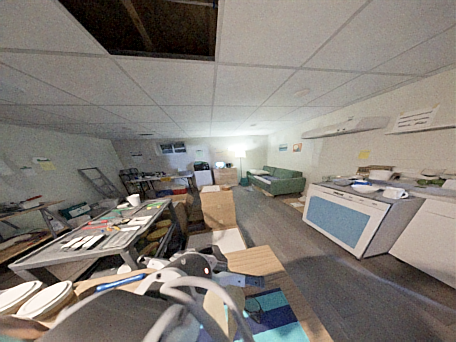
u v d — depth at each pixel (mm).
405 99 1090
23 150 1491
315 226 1300
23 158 1481
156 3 625
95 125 1673
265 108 1427
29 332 253
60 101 987
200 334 291
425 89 987
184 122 1793
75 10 631
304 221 1593
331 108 1573
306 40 574
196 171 3058
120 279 440
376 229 801
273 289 377
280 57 668
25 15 414
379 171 1118
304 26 509
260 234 1392
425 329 608
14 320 242
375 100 1277
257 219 1710
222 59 657
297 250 1137
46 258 473
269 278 411
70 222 1676
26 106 1030
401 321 641
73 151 2046
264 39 556
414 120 1062
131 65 660
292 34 540
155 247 794
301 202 2106
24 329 247
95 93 904
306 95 1154
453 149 915
